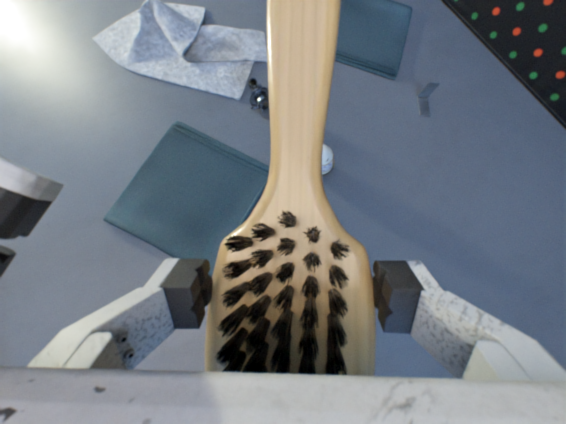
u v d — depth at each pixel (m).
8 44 0.475
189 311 0.082
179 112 0.464
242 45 0.505
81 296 0.372
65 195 0.409
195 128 0.458
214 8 0.535
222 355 0.077
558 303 0.422
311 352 0.073
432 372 0.380
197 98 0.475
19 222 0.054
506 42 0.531
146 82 0.476
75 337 0.061
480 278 0.423
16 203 0.052
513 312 0.413
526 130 0.512
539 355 0.054
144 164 0.426
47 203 0.061
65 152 0.428
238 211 0.415
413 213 0.446
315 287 0.075
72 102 0.453
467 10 0.560
